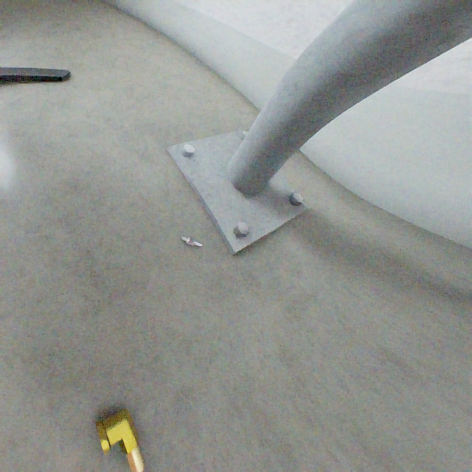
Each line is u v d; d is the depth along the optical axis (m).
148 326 0.206
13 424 0.156
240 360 0.177
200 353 0.185
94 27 0.657
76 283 0.234
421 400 0.167
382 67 0.131
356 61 0.133
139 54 0.530
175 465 0.142
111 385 0.174
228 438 0.149
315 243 0.240
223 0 0.389
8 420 0.157
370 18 0.125
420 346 0.185
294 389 0.164
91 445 0.148
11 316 0.214
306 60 0.152
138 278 0.234
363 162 0.270
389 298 0.205
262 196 0.277
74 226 0.271
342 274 0.217
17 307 0.219
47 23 0.699
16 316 0.214
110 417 0.151
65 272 0.240
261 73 0.372
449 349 0.186
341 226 0.253
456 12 0.114
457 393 0.172
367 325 0.191
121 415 0.150
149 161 0.324
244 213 0.264
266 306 0.203
